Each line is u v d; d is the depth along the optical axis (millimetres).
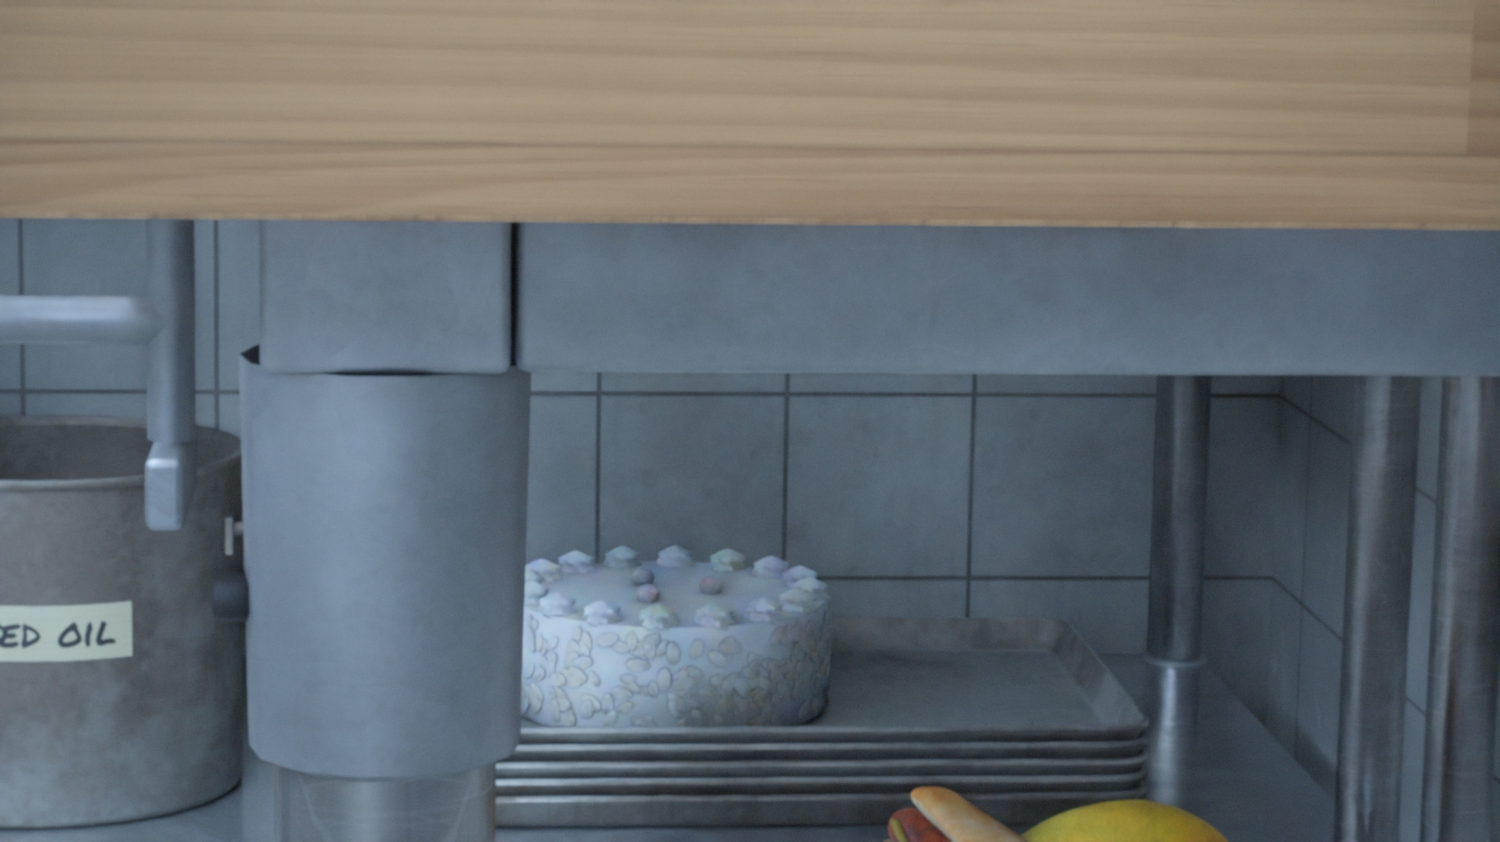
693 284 656
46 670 2372
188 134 596
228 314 2891
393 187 601
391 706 661
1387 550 2299
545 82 600
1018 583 2989
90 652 2377
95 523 2365
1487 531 2121
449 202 602
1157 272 664
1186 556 2900
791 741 2414
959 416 2961
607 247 654
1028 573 2988
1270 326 668
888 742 2422
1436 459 2534
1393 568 2303
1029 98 608
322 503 656
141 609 2390
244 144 597
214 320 2891
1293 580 2938
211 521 2430
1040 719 2539
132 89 594
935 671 2674
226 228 2880
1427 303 670
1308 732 2888
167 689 2412
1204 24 609
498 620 671
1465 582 2126
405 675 660
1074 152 610
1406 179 617
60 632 2369
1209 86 611
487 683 671
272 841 2375
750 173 606
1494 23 614
